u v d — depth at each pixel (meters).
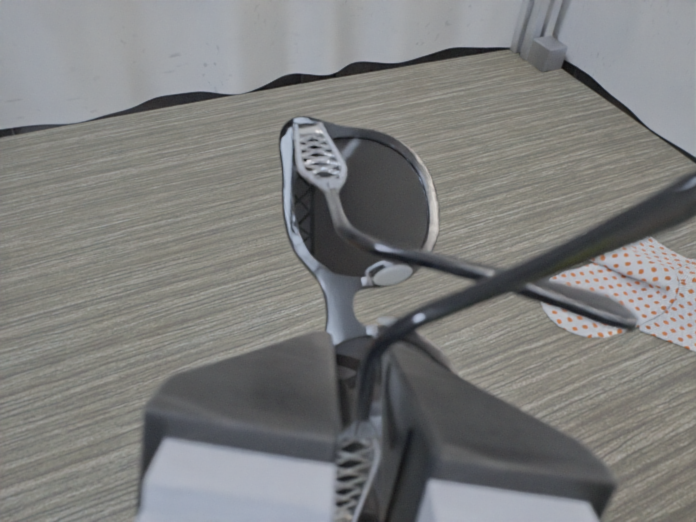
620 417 0.421
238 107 0.699
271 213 0.562
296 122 0.192
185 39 0.670
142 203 0.563
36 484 0.362
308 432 0.073
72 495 0.358
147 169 0.602
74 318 0.458
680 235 0.574
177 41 0.669
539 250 0.546
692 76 0.650
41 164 0.599
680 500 0.377
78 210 0.550
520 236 0.559
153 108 0.917
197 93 0.932
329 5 0.704
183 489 0.065
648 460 0.397
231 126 0.669
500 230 0.564
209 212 0.558
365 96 0.735
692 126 0.672
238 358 0.098
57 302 0.468
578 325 0.478
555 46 0.796
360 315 0.477
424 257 0.108
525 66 0.825
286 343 0.115
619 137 0.701
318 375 0.097
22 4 0.555
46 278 0.486
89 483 0.365
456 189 0.607
